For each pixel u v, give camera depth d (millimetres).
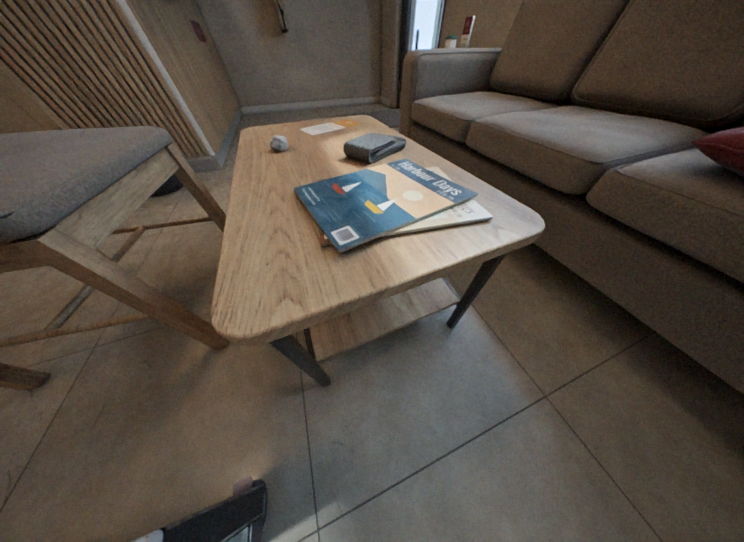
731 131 347
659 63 621
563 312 662
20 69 922
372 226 284
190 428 469
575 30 782
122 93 1071
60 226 299
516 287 732
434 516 377
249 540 299
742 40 509
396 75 2616
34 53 907
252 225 312
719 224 344
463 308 524
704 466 418
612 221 510
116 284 348
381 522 373
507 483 405
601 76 737
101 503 392
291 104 2785
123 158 392
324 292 225
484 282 440
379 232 273
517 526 369
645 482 404
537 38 888
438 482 407
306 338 481
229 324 200
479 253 266
